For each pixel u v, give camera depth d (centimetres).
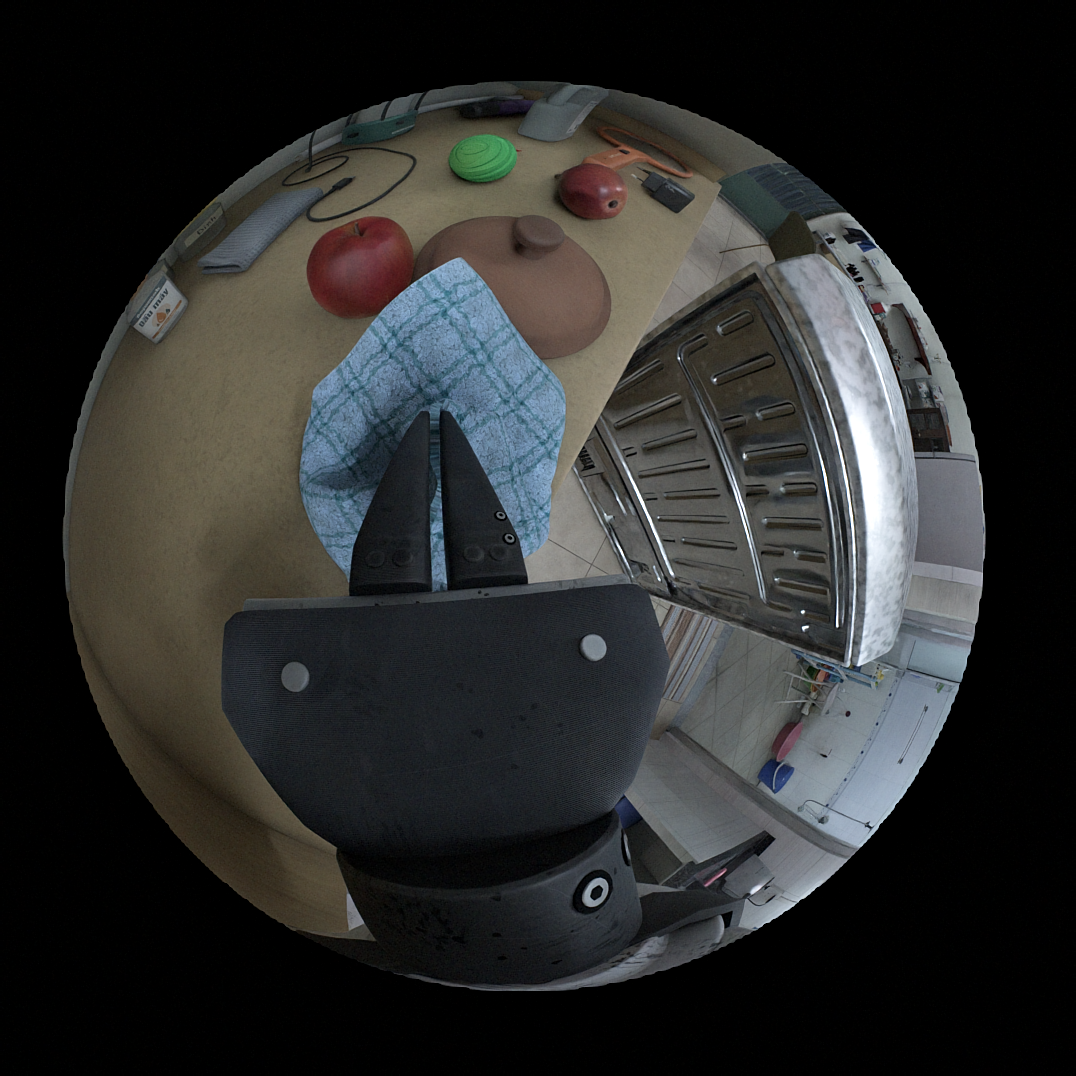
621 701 5.3
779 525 45.4
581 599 6.5
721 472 52.1
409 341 12.8
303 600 5.9
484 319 14.0
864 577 30.0
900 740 72.7
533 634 5.8
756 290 26.5
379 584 6.1
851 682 170.8
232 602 15.0
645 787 83.1
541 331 17.7
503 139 11.0
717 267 132.7
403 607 5.7
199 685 13.8
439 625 5.6
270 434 15.3
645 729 5.1
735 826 62.5
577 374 20.8
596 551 115.6
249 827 12.6
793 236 68.1
